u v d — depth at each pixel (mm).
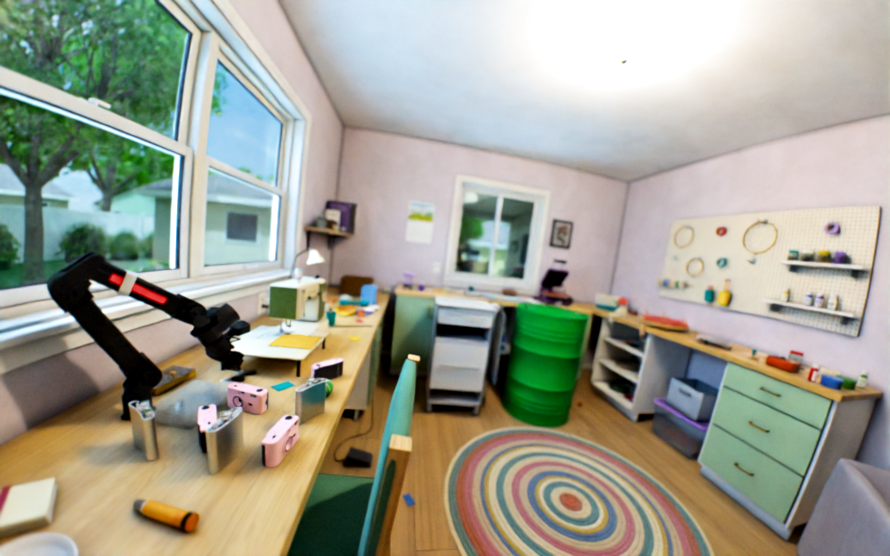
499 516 1339
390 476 445
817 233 1535
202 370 899
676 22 1104
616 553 1171
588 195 3311
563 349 2115
